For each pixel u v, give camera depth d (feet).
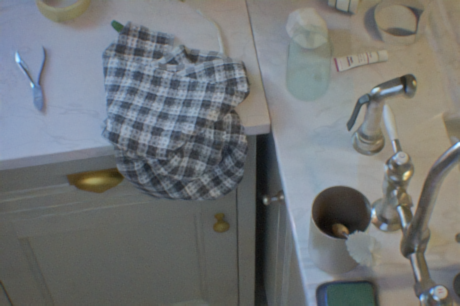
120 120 5.122
